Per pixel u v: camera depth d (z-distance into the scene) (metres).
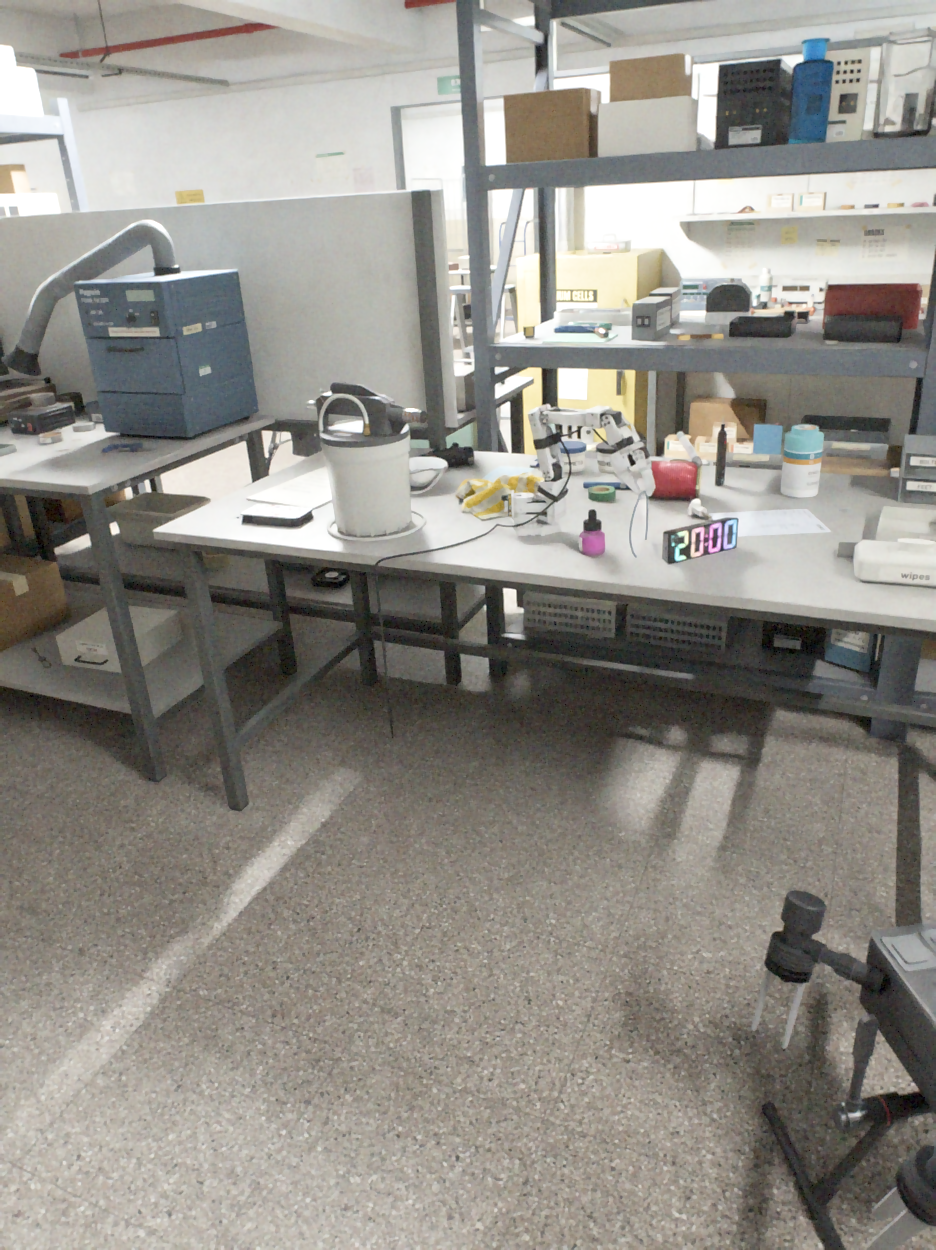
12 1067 1.667
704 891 2.000
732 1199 1.385
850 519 1.863
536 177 2.277
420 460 2.271
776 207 4.172
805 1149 1.452
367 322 2.555
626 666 2.548
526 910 1.975
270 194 8.193
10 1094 1.615
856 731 2.550
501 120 11.029
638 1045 1.647
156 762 2.468
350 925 1.959
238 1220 1.393
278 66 7.686
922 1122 1.482
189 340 2.382
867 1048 1.212
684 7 6.358
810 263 4.367
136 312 2.330
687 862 2.090
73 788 2.484
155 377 2.390
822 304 4.180
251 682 2.994
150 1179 1.459
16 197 3.351
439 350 2.491
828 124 2.123
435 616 2.875
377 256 2.463
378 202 2.401
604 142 2.233
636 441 1.719
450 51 7.093
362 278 2.507
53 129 3.372
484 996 1.767
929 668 2.552
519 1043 1.664
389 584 3.131
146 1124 1.549
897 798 2.265
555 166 2.249
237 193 8.319
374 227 2.433
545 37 2.640
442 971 1.829
